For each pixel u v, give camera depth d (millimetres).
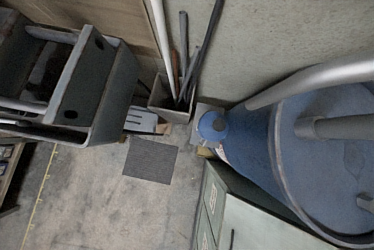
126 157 1003
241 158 349
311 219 193
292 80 76
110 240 886
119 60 275
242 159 343
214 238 510
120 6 247
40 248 824
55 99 165
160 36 286
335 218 197
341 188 208
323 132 171
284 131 215
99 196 932
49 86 280
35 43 209
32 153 929
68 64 175
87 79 203
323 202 200
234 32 272
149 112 799
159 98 613
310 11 194
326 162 214
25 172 900
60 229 861
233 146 397
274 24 231
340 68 53
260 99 112
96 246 868
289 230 292
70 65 175
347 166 217
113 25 304
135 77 370
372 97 256
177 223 958
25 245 817
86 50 189
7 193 861
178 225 956
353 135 138
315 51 271
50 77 284
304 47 268
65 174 931
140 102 824
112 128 302
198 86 650
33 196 878
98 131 252
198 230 807
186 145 1076
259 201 396
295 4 189
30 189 884
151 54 414
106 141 287
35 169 912
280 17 215
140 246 900
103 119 262
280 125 216
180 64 460
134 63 345
